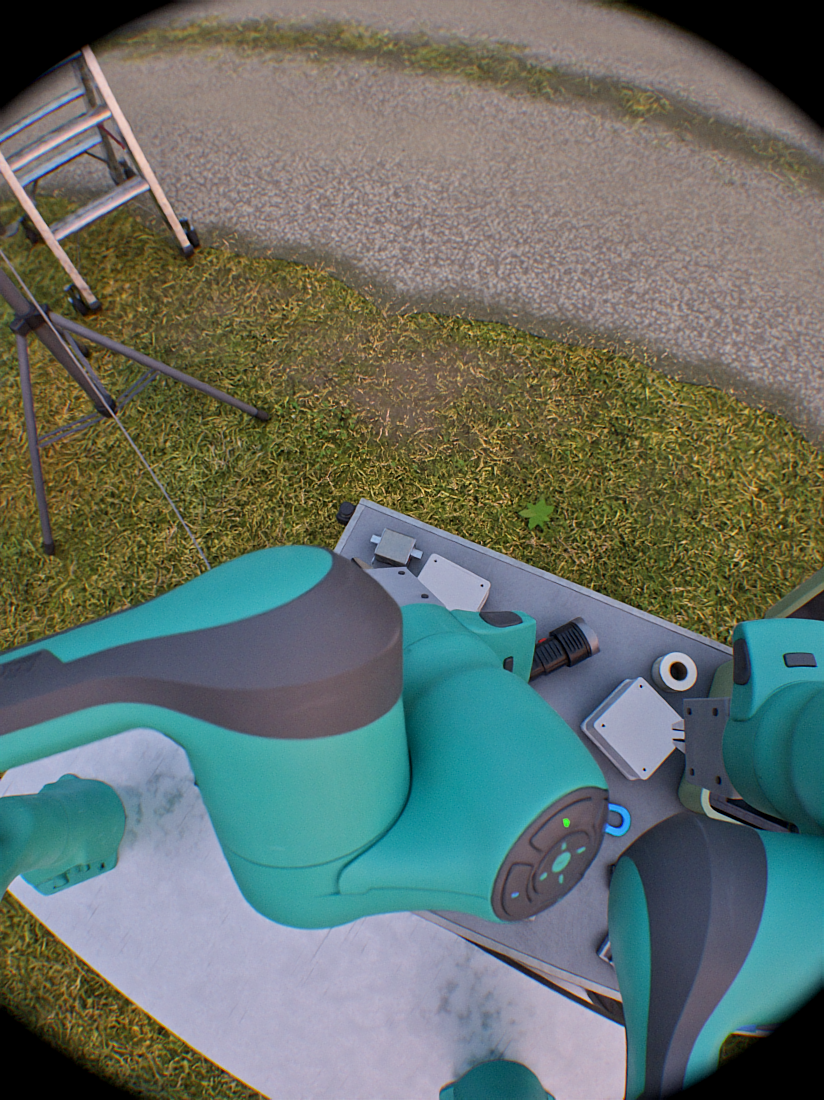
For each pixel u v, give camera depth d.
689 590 1.373
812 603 0.574
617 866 0.250
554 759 0.212
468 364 1.644
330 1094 0.694
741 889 0.195
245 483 1.522
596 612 0.753
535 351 1.656
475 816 0.204
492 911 0.198
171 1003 0.746
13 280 1.870
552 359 1.643
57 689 0.173
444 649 0.294
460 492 1.492
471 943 0.773
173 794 0.861
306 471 1.530
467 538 1.443
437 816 0.214
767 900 0.192
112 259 1.883
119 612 0.215
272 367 1.664
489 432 1.557
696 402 1.577
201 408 1.617
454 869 0.198
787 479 1.478
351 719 0.185
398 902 0.208
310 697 0.172
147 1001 0.746
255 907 0.225
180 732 0.181
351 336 1.697
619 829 0.647
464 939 0.775
